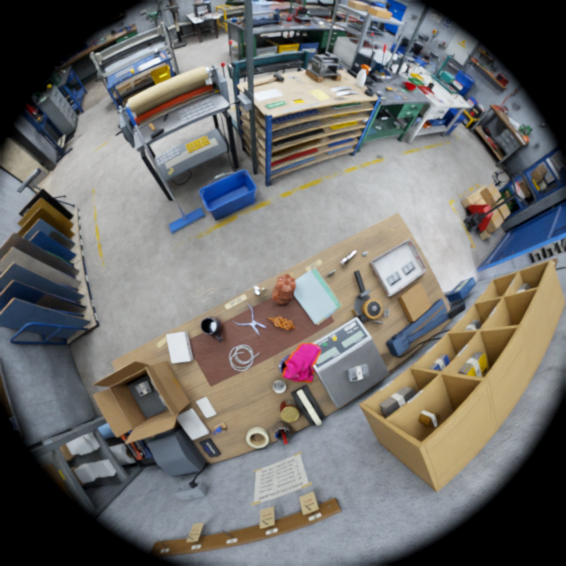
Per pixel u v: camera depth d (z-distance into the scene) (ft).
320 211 7.252
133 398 3.215
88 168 7.406
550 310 1.230
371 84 5.427
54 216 5.517
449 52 7.169
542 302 1.240
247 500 1.799
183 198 7.149
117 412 2.588
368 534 0.813
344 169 7.688
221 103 4.580
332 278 3.924
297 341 3.677
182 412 3.301
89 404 5.263
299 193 7.356
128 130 4.102
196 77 3.856
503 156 8.553
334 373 3.266
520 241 5.544
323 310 3.785
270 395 3.468
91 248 6.623
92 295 6.276
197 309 6.428
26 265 3.711
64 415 3.842
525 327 1.173
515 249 5.435
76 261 6.287
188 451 2.822
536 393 0.909
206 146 6.730
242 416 3.361
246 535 1.132
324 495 1.512
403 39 8.769
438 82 6.186
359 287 3.797
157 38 6.092
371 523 0.908
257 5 5.971
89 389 5.527
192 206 7.096
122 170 7.370
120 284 6.431
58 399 3.969
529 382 1.063
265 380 3.520
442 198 7.790
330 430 2.900
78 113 8.516
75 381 5.205
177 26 8.653
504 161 9.000
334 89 4.895
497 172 8.871
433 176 8.020
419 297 3.761
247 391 3.464
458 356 1.670
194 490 2.050
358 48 4.645
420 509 0.808
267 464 2.606
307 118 5.068
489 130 8.891
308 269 3.932
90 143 7.779
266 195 7.282
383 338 3.744
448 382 1.546
